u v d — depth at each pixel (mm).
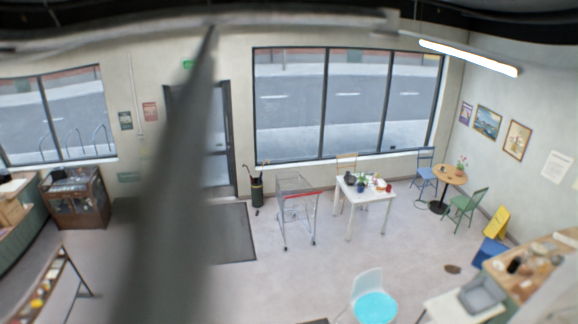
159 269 173
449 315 2091
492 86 4091
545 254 2411
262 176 4867
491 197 4323
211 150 503
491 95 4146
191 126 396
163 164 295
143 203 234
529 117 3418
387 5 3927
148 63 3638
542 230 3273
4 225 2960
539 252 2419
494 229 3834
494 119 4144
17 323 1897
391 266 3654
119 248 185
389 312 2525
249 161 4684
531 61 3252
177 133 366
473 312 2016
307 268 3675
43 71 3237
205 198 373
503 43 3677
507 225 3677
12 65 3087
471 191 4846
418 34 3300
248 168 4740
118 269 167
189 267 240
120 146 4080
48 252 3456
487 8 3595
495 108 4096
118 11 3193
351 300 2662
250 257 3827
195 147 426
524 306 1873
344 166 4750
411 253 3844
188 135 364
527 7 2774
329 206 4867
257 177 4764
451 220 4437
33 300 2050
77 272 2717
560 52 2882
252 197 4749
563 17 2451
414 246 3966
